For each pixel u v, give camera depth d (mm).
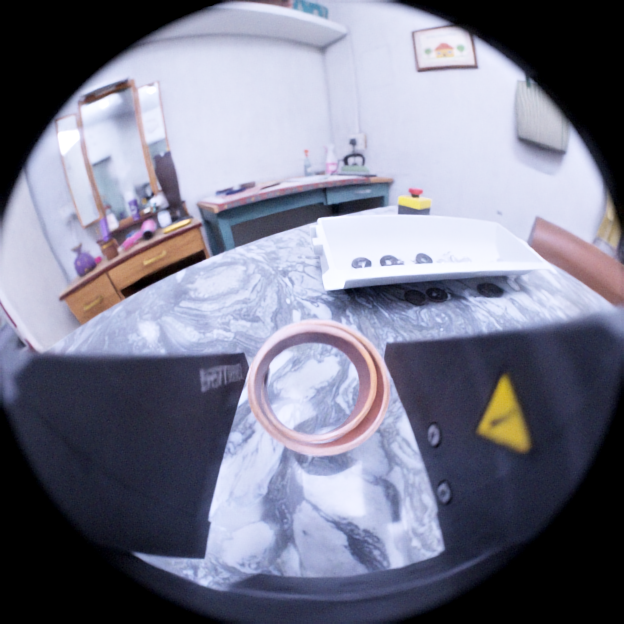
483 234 267
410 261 270
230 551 62
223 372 73
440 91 557
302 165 1344
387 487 89
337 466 104
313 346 182
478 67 309
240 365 91
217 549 62
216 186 1095
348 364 163
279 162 1238
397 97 756
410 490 85
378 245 274
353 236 271
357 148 1188
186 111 711
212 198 942
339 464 105
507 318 176
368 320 200
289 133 1144
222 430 64
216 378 67
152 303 271
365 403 92
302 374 160
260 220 1402
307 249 348
